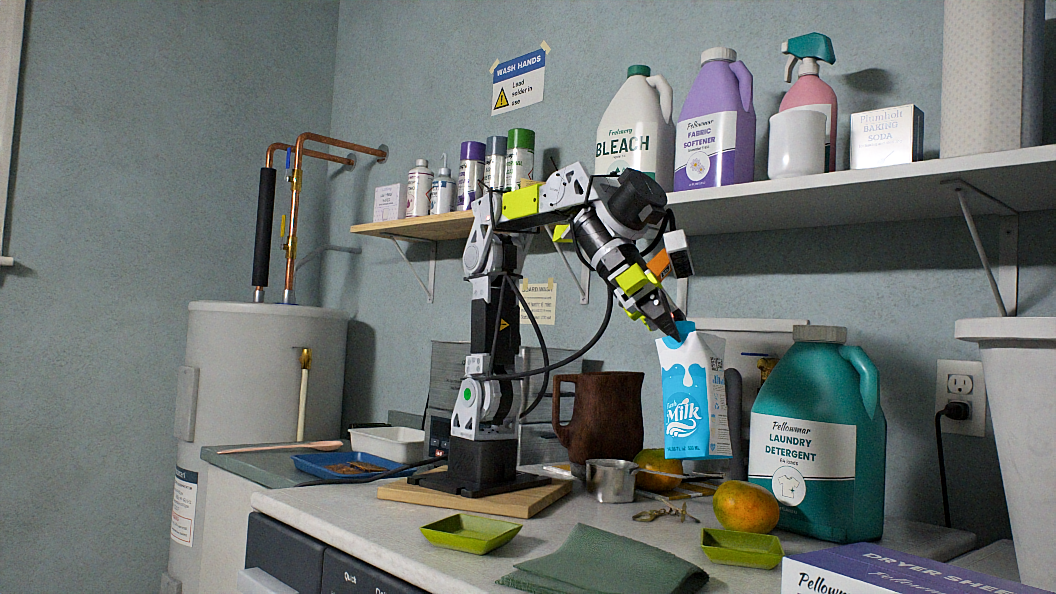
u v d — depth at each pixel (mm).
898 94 1264
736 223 1364
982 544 1123
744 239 1454
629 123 1375
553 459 1580
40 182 2100
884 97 1281
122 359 2243
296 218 2215
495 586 693
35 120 2092
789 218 1284
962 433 1150
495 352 1048
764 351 1401
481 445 1053
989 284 1144
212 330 2066
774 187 1086
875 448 948
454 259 2116
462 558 775
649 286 834
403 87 2379
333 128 2693
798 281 1367
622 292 845
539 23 1935
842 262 1311
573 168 932
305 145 2643
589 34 1802
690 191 1191
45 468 2108
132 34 2261
